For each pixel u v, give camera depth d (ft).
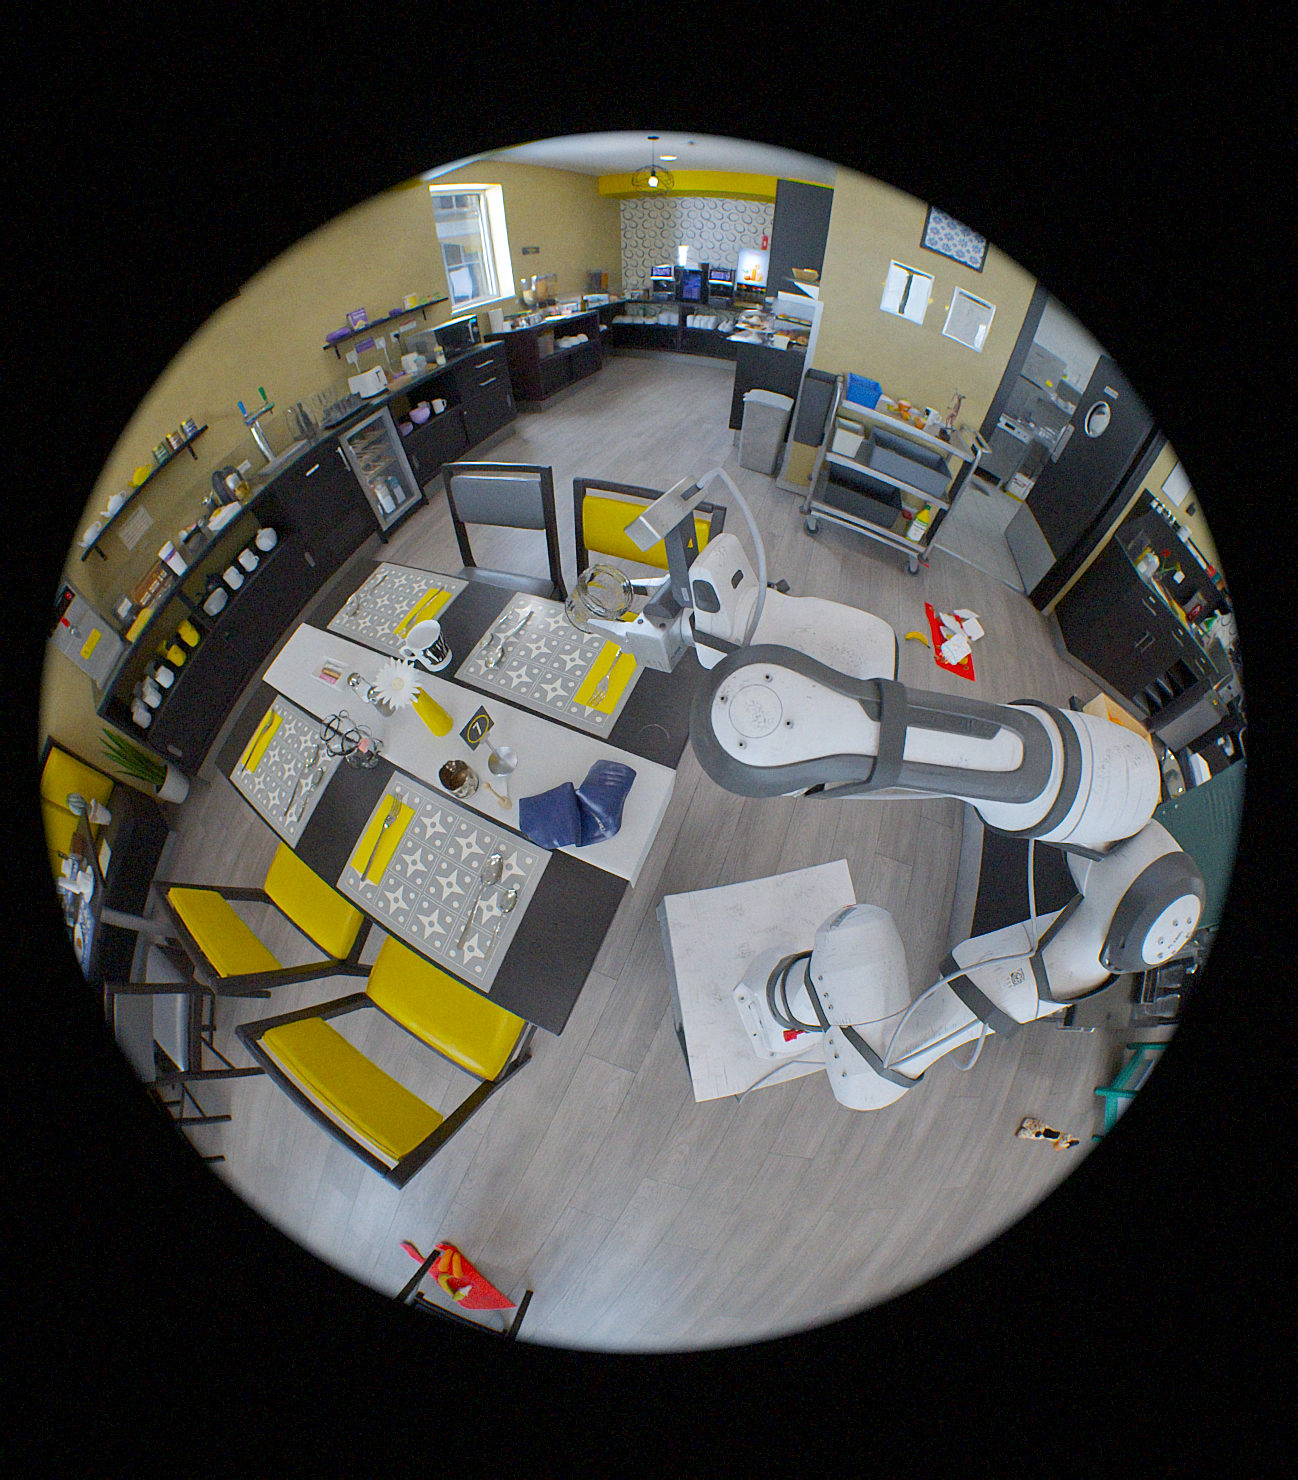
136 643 2.756
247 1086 2.767
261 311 2.341
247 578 4.679
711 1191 2.819
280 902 2.856
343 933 2.806
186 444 2.622
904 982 1.104
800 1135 3.107
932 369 4.127
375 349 5.363
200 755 4.500
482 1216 2.515
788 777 0.760
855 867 4.516
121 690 3.313
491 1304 1.612
